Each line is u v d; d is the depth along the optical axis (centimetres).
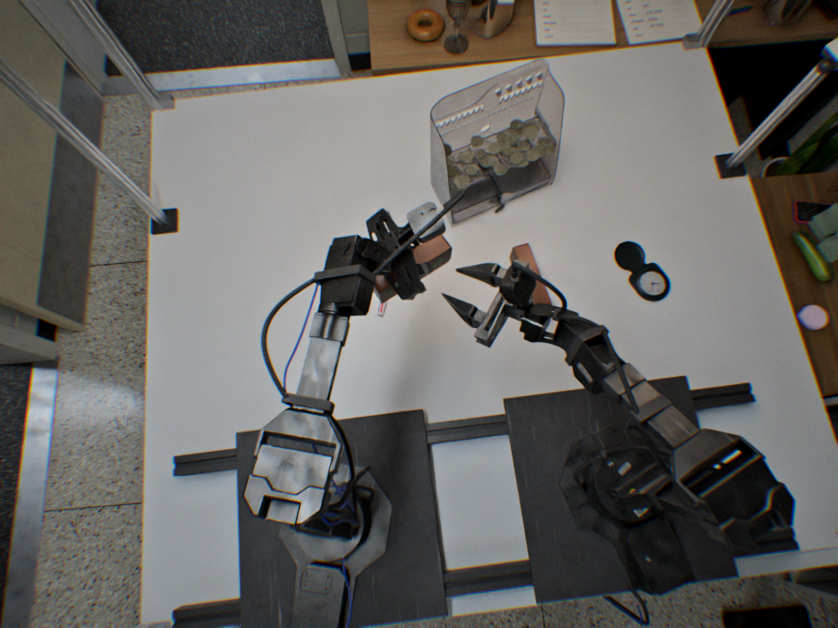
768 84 215.2
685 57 138.6
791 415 113.0
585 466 100.3
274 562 102.2
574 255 123.8
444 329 119.3
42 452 194.6
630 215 126.4
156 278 123.7
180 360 118.2
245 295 122.2
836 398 149.1
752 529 63.2
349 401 115.2
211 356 118.4
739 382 115.1
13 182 176.6
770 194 168.6
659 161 130.3
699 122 133.2
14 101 180.4
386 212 86.5
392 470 106.6
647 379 115.5
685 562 96.2
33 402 199.7
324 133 133.9
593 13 152.9
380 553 101.5
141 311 209.5
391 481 106.0
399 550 102.5
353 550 97.0
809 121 201.7
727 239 124.3
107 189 224.7
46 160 193.8
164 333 120.0
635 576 99.8
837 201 167.5
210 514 109.2
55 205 196.3
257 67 240.4
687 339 117.8
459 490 109.8
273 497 63.4
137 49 244.6
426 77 138.1
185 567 106.5
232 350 118.7
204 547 107.5
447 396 115.1
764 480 62.7
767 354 116.7
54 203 195.8
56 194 197.4
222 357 118.3
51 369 203.1
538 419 108.9
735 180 128.5
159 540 107.9
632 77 137.2
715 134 132.1
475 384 115.8
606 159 130.6
